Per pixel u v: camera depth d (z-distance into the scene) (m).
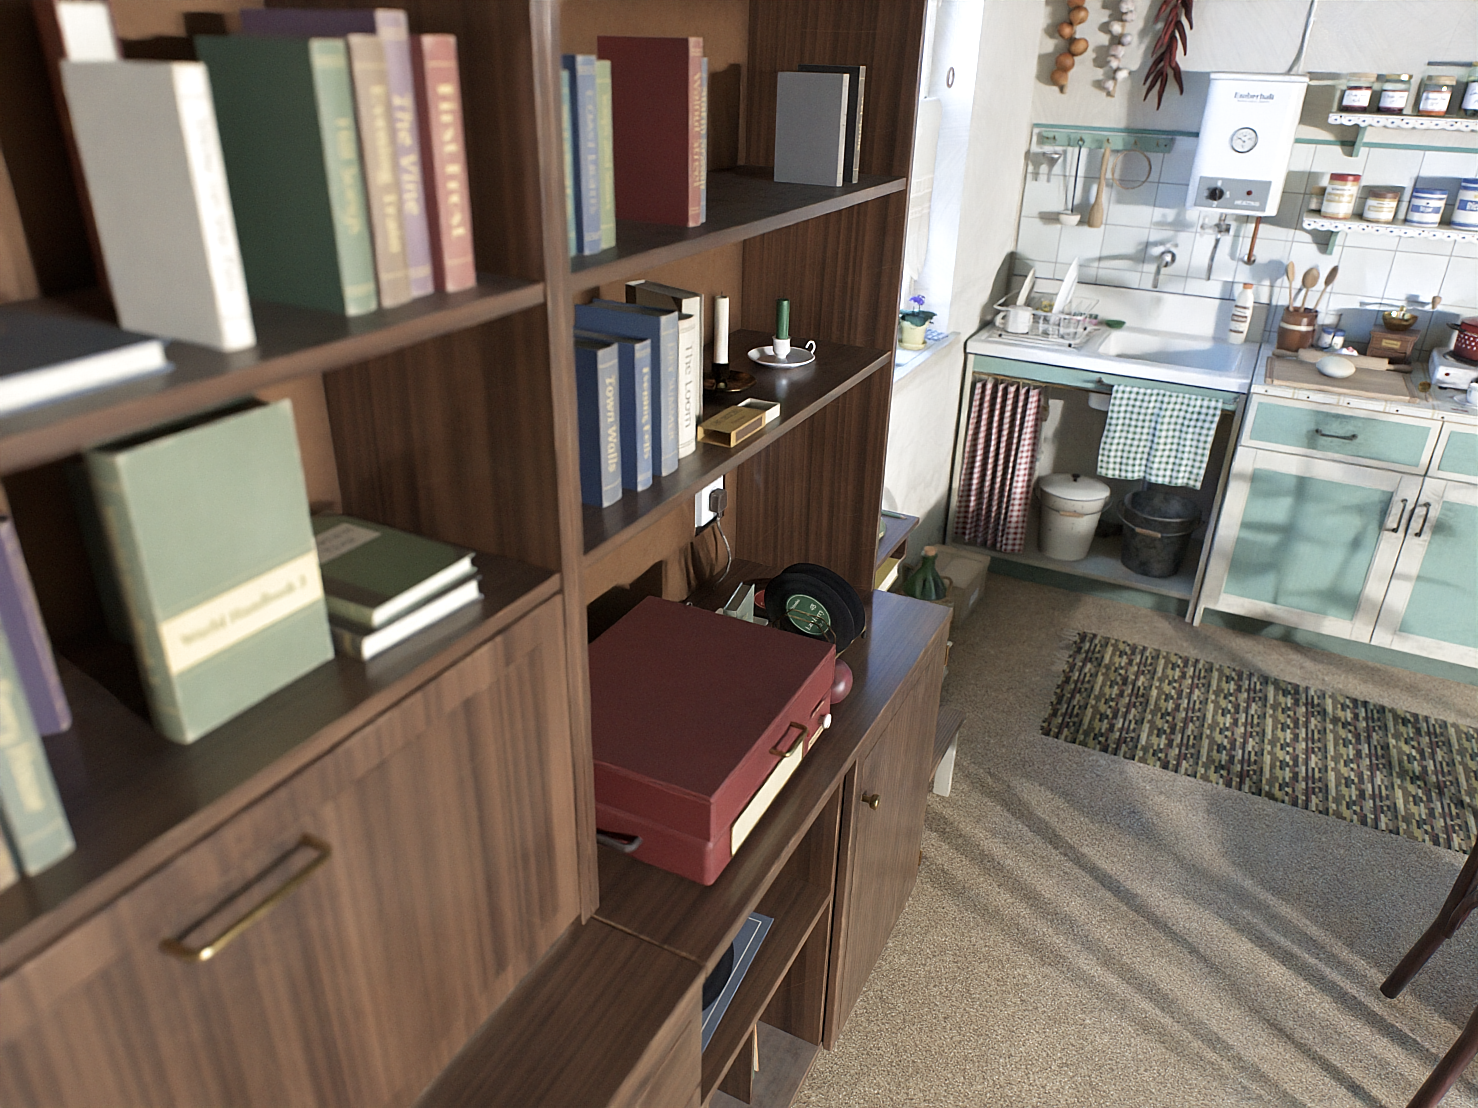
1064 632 3.515
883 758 1.793
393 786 0.902
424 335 0.823
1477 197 3.089
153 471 0.726
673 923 1.289
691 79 1.166
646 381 1.221
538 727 1.089
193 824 0.728
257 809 0.772
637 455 1.246
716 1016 1.532
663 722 1.401
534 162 0.899
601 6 1.404
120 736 0.808
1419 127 3.059
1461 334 3.173
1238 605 3.467
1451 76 3.012
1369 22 3.171
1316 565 3.314
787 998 1.923
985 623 3.562
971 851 2.556
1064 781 2.808
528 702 1.061
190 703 0.796
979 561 3.619
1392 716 3.112
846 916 1.814
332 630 0.919
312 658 0.896
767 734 1.397
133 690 0.864
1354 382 3.149
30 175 0.821
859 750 1.634
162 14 0.885
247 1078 0.823
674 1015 1.174
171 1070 0.752
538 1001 1.181
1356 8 3.172
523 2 0.846
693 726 1.394
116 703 0.847
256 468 0.802
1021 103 3.566
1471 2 3.047
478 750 1.002
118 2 0.852
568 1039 1.137
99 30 0.709
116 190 0.712
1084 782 2.806
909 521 2.496
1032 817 2.674
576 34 1.370
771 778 1.442
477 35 0.877
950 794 2.748
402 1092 1.018
